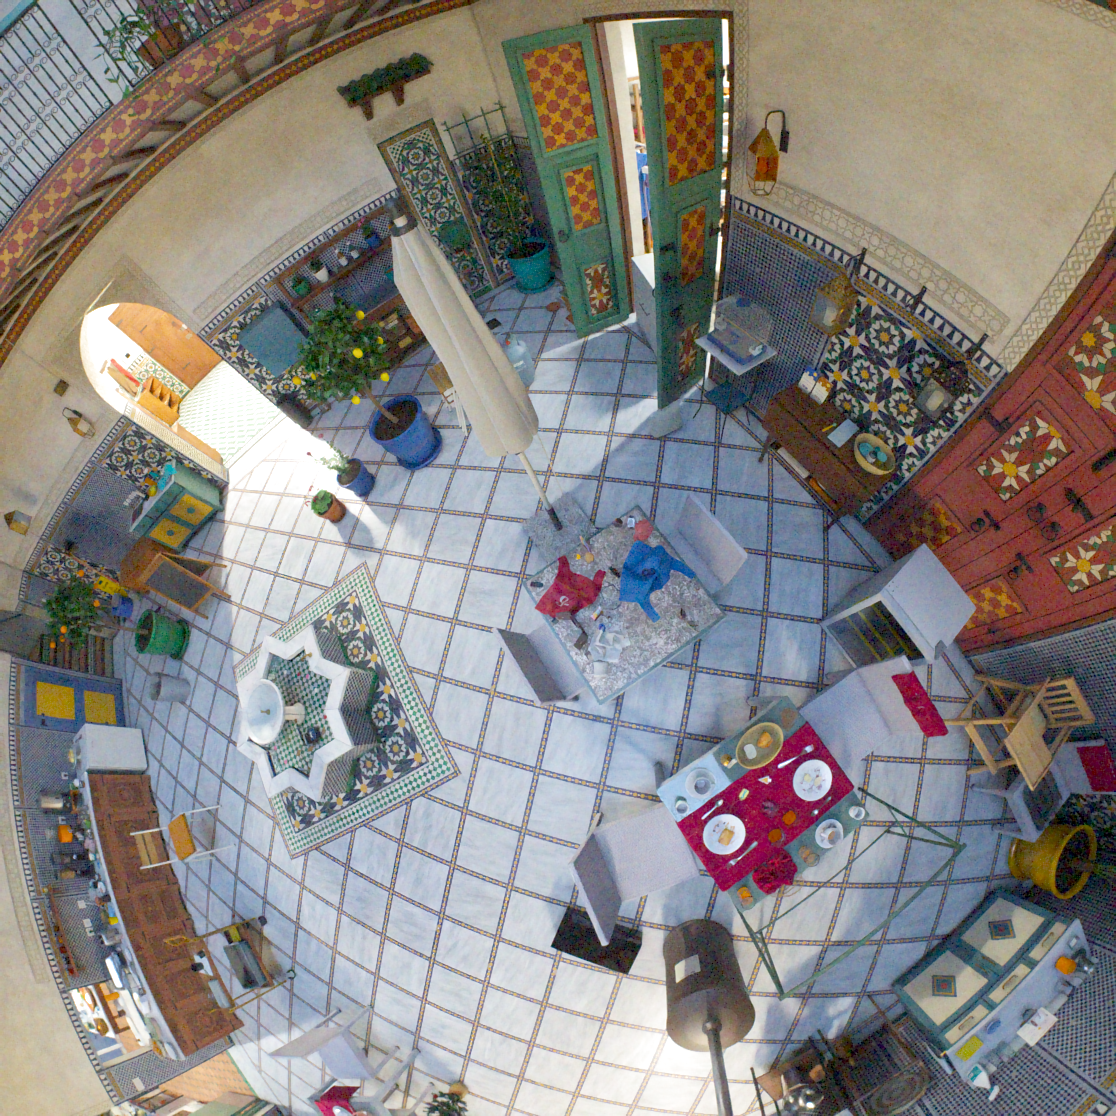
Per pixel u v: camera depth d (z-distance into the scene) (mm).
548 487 3298
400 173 2840
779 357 2447
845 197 1253
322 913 2361
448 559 3255
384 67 1893
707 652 2606
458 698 2835
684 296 2389
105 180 1083
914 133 757
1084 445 866
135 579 3847
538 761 2572
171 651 3455
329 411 4345
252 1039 1814
